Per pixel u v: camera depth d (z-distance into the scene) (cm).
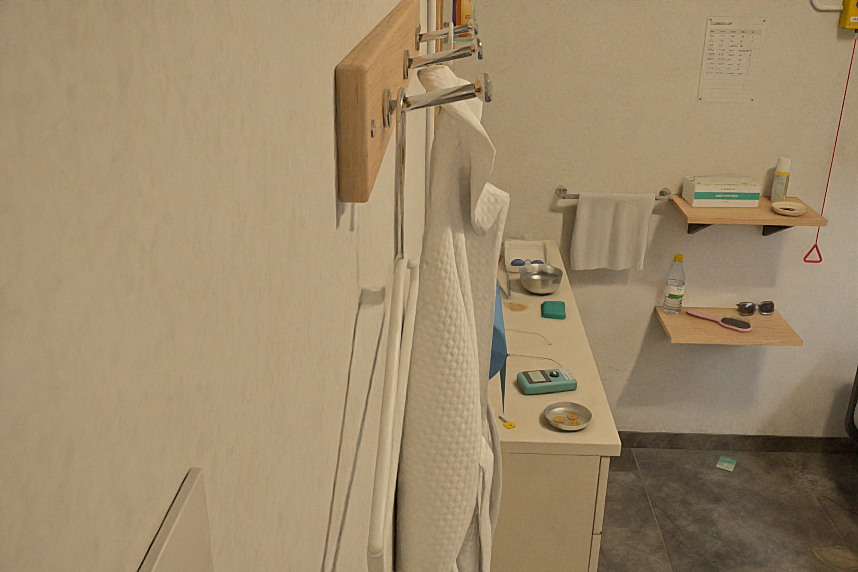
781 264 298.4
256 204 25.4
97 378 14.2
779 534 280.7
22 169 11.5
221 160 21.5
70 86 12.9
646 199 283.6
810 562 267.9
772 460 321.2
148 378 16.6
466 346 91.7
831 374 314.1
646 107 279.3
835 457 323.5
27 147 11.6
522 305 234.2
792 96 276.2
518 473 173.5
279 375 29.5
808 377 314.9
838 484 307.2
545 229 296.6
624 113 280.3
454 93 50.5
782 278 300.4
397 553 99.0
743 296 303.5
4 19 10.9
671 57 272.9
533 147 285.8
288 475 31.7
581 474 173.0
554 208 293.6
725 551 272.5
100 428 14.4
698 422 323.9
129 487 15.7
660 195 289.9
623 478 309.4
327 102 39.0
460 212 90.3
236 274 23.3
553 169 288.4
